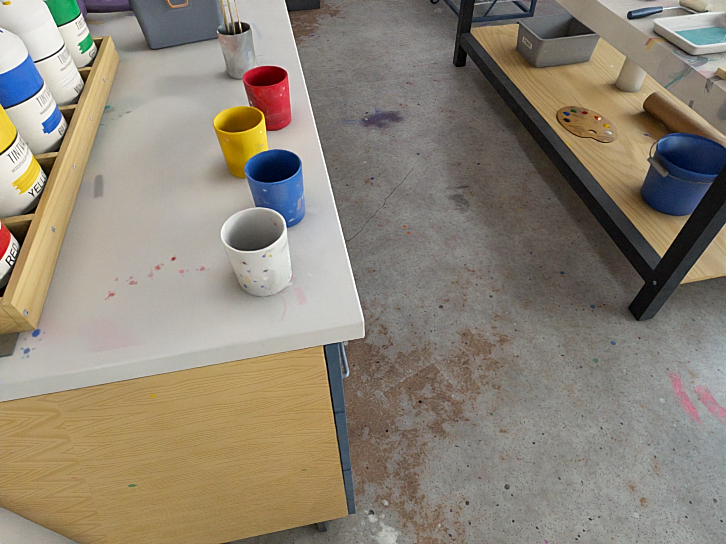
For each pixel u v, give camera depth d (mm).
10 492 678
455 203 2013
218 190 685
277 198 584
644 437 1336
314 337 533
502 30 2690
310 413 674
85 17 1086
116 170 722
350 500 1039
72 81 771
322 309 540
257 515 984
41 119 663
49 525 803
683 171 1504
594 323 1597
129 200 674
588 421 1371
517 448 1324
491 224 1924
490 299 1672
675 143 1657
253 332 521
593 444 1327
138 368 511
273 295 555
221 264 589
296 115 815
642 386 1440
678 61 1234
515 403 1413
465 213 1970
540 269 1760
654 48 1304
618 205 1689
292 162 616
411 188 2084
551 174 2132
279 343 528
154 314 540
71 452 623
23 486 671
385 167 2187
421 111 2502
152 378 530
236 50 859
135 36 1049
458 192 2060
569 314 1623
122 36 1051
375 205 2013
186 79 910
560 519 1202
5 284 525
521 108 2137
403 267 1779
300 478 867
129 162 735
